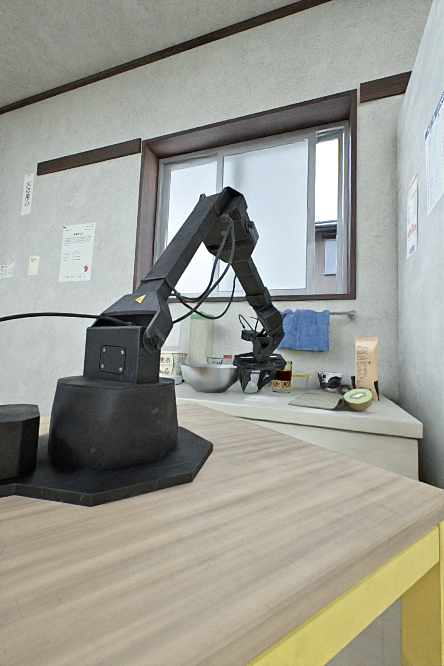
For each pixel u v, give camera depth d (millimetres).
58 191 1568
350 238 1041
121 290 1371
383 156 1037
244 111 1236
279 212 1268
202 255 1402
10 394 1557
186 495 237
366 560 178
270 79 1209
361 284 1025
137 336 297
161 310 315
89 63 1471
